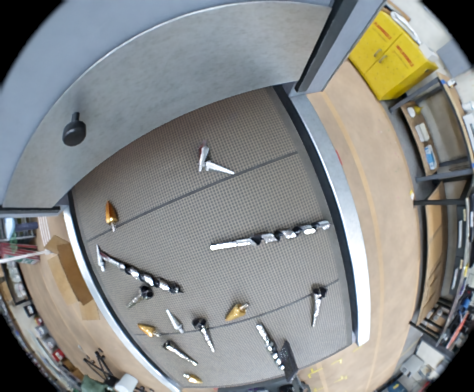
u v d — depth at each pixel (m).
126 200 0.347
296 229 0.338
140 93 0.165
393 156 1.231
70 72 0.069
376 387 1.076
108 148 0.234
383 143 1.233
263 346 0.336
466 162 0.569
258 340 0.337
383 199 1.215
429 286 0.984
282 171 0.351
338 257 0.345
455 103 0.344
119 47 0.083
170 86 0.181
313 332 0.338
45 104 0.071
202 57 0.153
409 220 1.211
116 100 0.150
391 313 1.172
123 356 1.132
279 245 0.346
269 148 0.352
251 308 0.341
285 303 0.341
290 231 0.326
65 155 0.165
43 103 0.067
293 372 0.216
